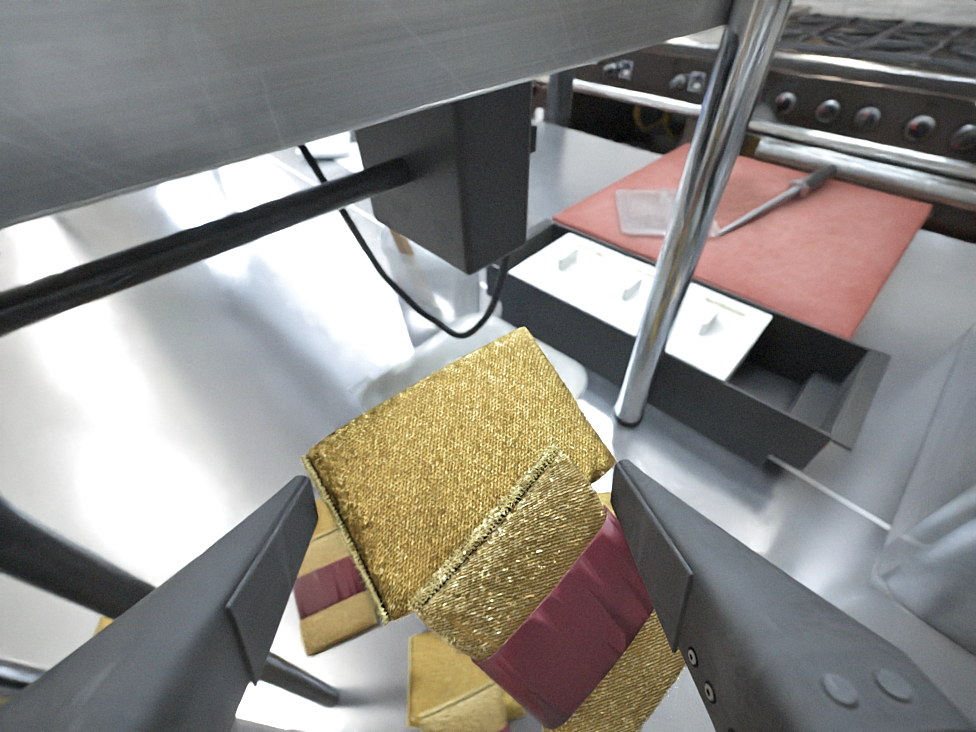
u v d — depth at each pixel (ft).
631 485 0.398
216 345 2.029
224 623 0.272
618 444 1.604
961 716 0.207
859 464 1.528
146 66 0.310
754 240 2.324
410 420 0.436
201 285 2.377
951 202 4.760
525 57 0.540
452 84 0.488
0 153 0.283
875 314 2.101
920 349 1.926
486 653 0.374
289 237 2.732
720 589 0.278
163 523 1.421
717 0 0.773
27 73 0.274
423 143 0.695
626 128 9.619
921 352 1.913
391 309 2.197
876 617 1.193
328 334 2.070
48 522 1.430
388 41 0.417
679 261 1.134
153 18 0.301
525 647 0.378
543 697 0.385
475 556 0.370
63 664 0.233
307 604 1.174
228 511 1.446
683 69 6.184
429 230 0.818
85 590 0.442
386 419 0.435
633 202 2.651
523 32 0.520
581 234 2.141
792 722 0.211
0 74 0.267
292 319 2.155
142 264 0.556
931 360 1.878
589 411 1.715
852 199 2.640
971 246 2.515
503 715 0.979
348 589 1.199
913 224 2.414
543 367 0.470
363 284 2.356
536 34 0.534
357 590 1.201
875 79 4.766
